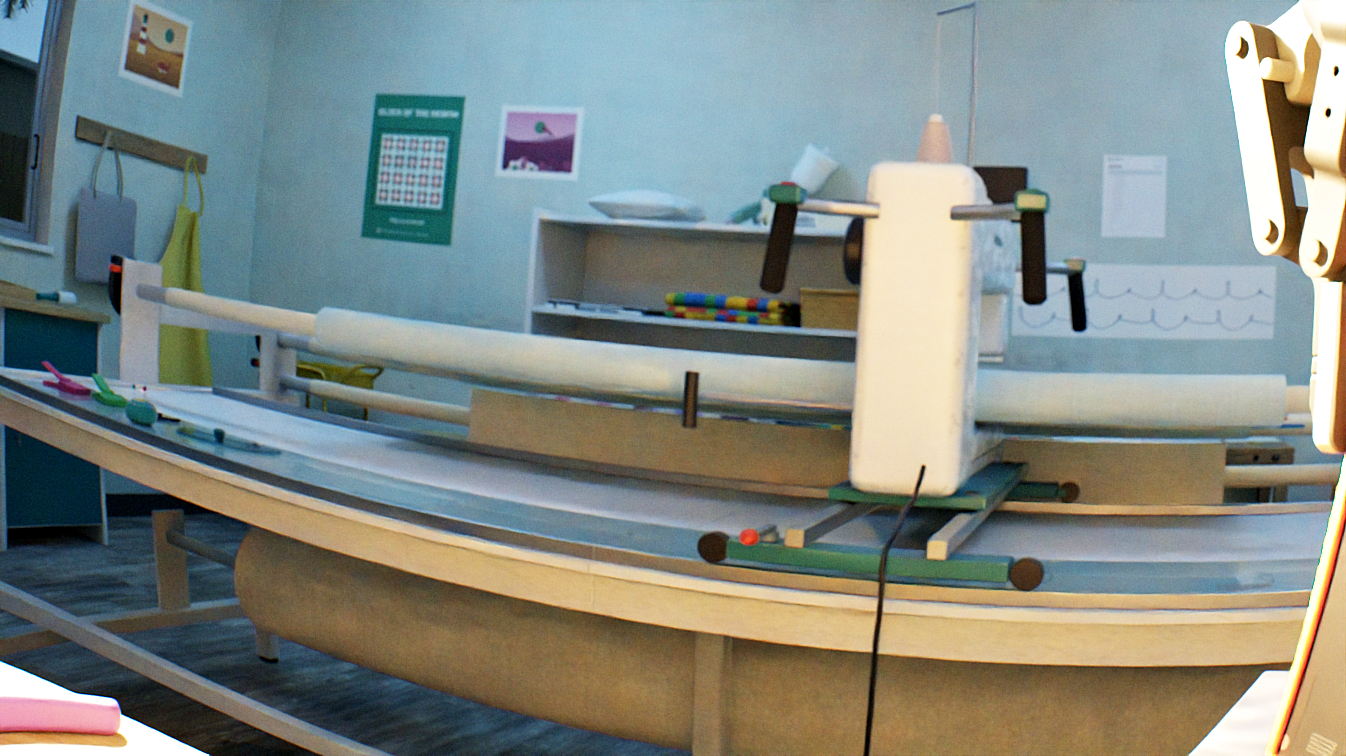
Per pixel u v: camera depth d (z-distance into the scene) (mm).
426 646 2055
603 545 1473
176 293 2361
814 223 4098
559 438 2696
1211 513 2143
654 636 2039
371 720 2417
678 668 1981
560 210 4642
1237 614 1287
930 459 1601
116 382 2260
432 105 4855
